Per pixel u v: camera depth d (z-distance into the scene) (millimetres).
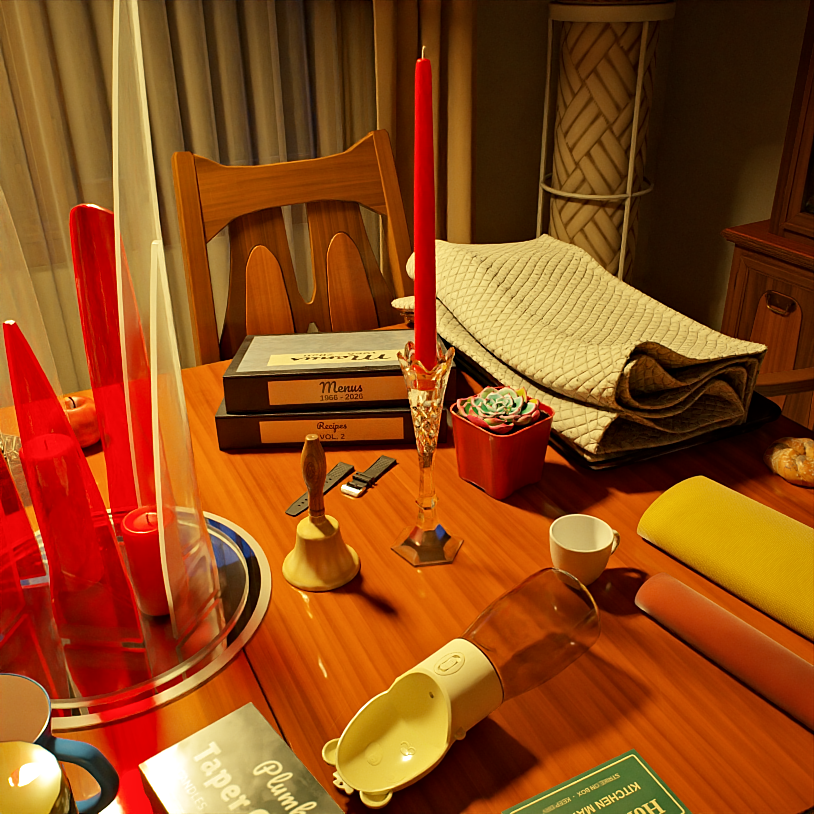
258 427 1125
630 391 1078
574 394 1053
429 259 788
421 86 719
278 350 1247
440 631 835
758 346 1105
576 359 1060
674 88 2717
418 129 737
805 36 1865
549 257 1415
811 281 1946
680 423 1100
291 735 728
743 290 2126
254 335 1368
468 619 849
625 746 712
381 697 722
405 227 1491
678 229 2847
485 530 976
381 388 1122
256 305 1422
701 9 2554
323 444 1140
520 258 1393
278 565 927
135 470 839
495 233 2660
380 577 907
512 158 2577
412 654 808
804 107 1886
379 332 1360
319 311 1476
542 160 2336
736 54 2485
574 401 1071
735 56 2490
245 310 1416
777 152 2445
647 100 2178
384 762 698
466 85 2055
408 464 1101
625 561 923
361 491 1042
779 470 1052
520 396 1026
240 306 1411
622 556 931
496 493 1023
